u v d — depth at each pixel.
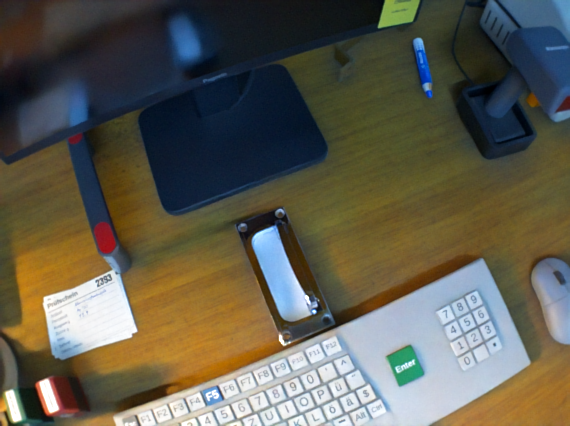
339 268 0.501
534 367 0.449
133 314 0.483
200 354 0.465
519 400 0.435
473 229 0.516
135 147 0.568
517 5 0.533
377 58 0.620
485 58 0.623
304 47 0.472
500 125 0.536
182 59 0.416
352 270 0.500
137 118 0.586
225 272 0.501
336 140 0.566
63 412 0.388
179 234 0.520
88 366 0.458
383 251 0.508
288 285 0.492
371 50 0.627
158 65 0.409
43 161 0.564
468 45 0.633
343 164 0.553
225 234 0.519
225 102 0.553
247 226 0.507
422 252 0.507
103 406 0.441
